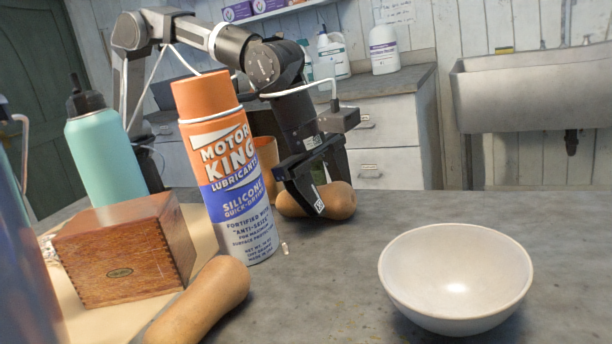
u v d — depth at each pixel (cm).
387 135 165.0
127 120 67.3
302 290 39.6
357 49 218.0
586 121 133.5
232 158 41.7
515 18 174.2
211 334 36.0
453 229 35.2
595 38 161.7
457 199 51.3
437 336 30.1
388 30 183.3
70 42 298.9
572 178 190.4
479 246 33.8
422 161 164.9
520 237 40.0
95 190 53.8
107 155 53.0
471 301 31.9
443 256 35.4
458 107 155.3
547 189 198.8
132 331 38.3
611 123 130.0
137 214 42.1
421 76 160.1
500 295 30.0
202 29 49.9
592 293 29.9
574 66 127.1
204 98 39.4
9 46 260.0
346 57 205.7
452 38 192.4
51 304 22.8
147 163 74.7
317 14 221.7
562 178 193.1
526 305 30.5
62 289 49.3
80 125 50.7
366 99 162.7
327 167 55.0
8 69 258.6
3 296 18.4
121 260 41.7
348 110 44.7
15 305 19.1
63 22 292.5
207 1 251.9
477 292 32.2
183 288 43.9
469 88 149.0
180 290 44.0
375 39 186.1
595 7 157.9
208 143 40.5
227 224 44.1
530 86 137.9
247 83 261.2
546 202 45.2
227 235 44.8
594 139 177.9
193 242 55.6
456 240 35.2
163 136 235.0
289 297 39.0
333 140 53.7
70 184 301.6
